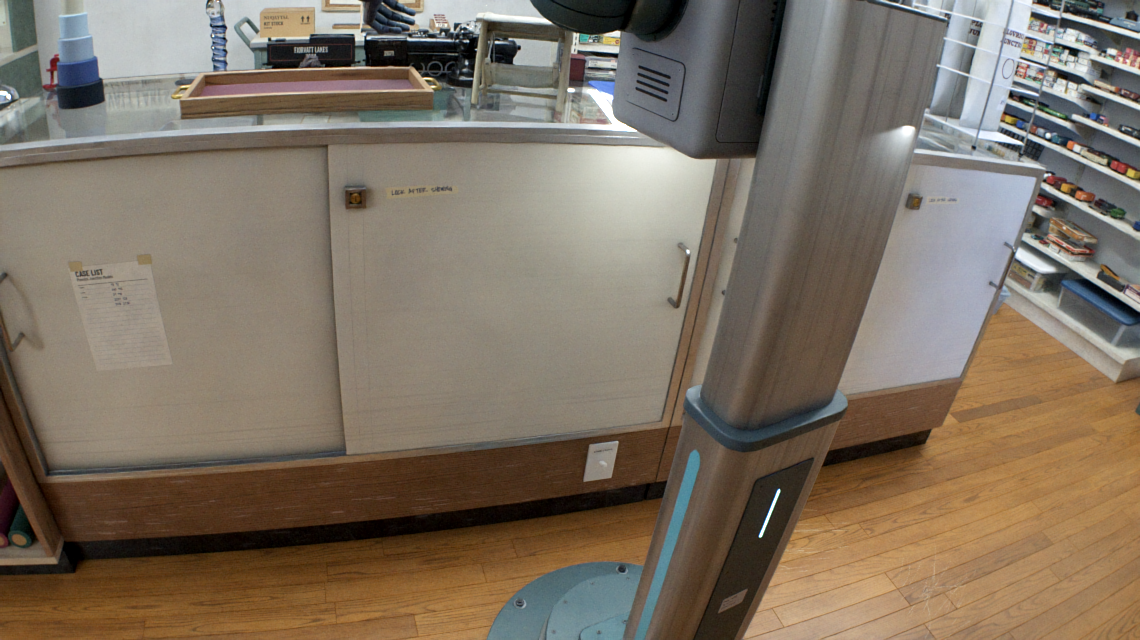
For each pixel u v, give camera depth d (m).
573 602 1.255
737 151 0.680
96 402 1.129
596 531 1.611
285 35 2.456
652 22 0.638
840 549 1.610
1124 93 2.445
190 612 1.254
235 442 1.266
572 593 1.274
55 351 1.055
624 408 1.493
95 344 1.075
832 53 0.537
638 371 1.450
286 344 1.196
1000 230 1.594
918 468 1.914
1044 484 1.875
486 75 1.186
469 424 1.389
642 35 0.690
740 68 0.627
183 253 1.052
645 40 0.687
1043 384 2.431
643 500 1.719
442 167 1.101
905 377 1.765
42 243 0.959
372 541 1.505
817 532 1.659
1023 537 1.664
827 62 0.543
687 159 1.226
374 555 1.470
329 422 1.308
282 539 1.437
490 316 1.274
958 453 1.992
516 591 1.431
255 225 1.070
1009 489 1.847
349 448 1.332
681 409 1.543
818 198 0.601
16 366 1.041
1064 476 1.915
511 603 1.347
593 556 1.541
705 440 0.757
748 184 1.314
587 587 1.291
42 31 2.395
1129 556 1.592
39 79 2.457
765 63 0.638
